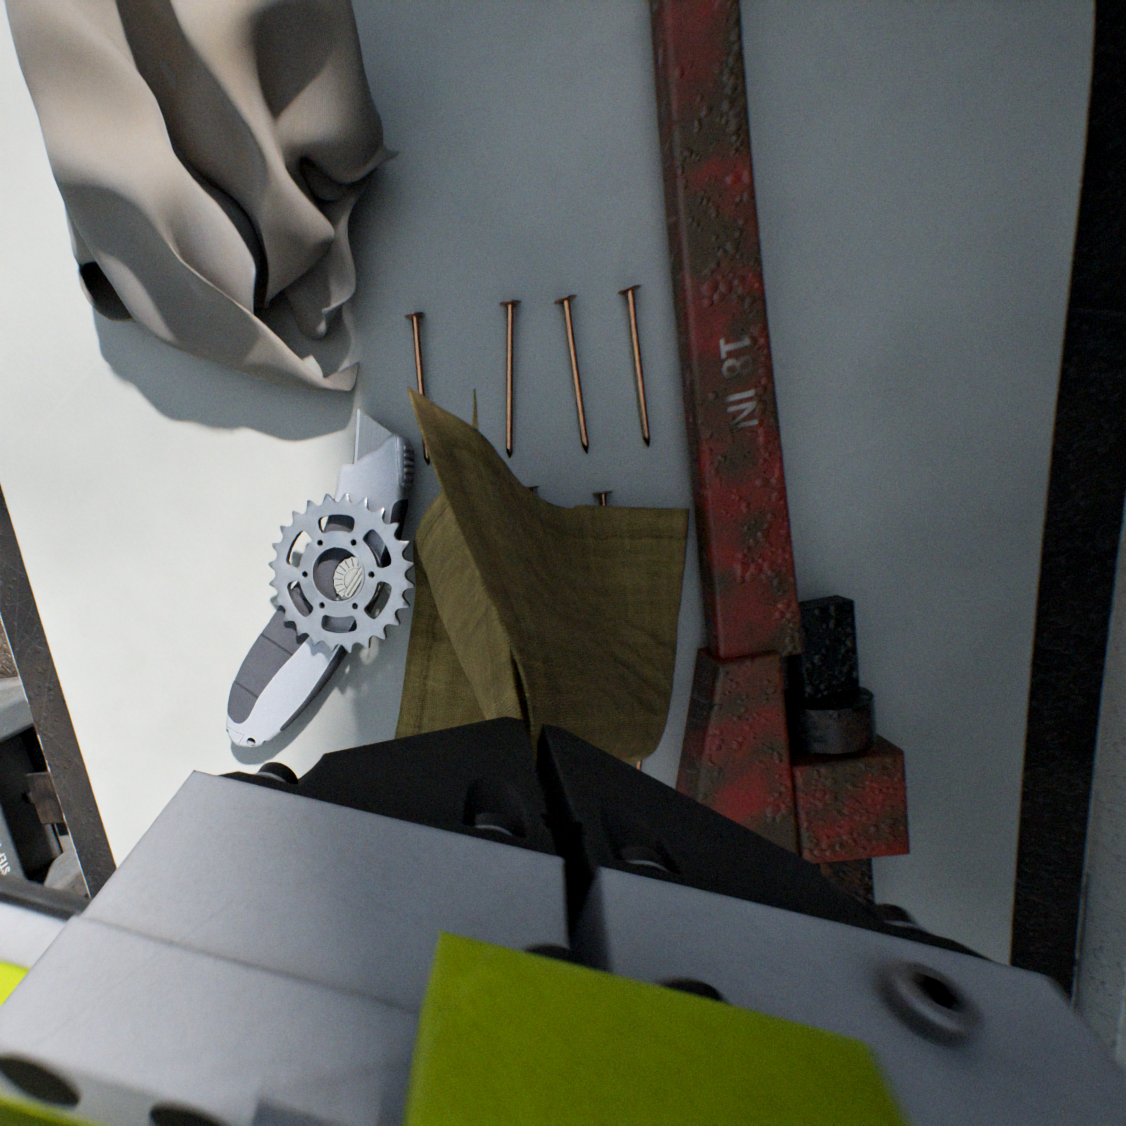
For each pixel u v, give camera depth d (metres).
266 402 0.285
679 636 0.281
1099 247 0.223
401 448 0.260
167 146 0.218
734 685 0.255
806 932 0.058
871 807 0.258
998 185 0.222
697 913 0.059
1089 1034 0.053
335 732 0.323
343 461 0.286
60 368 0.297
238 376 0.284
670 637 0.265
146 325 0.253
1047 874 0.281
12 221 0.283
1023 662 0.260
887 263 0.233
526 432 0.270
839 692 0.256
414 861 0.060
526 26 0.233
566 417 0.265
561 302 0.251
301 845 0.061
